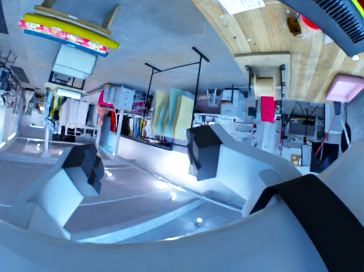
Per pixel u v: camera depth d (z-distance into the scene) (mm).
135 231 3105
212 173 57
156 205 5073
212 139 53
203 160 53
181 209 4575
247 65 659
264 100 724
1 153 3603
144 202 5132
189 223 4128
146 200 5333
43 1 598
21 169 3961
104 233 2497
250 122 5921
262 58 554
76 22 929
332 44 268
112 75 3872
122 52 2460
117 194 5270
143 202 5115
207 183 6856
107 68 3337
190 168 7587
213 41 1806
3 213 1389
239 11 345
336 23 60
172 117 2387
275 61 539
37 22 685
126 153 11618
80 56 1657
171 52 2326
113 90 5073
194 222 4191
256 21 366
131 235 3007
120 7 1265
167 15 1408
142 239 3009
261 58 557
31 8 811
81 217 3127
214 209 5275
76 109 10933
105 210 3916
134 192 5841
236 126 6321
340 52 271
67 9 1119
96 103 11262
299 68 533
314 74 515
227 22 417
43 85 5623
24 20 571
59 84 1934
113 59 2789
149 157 9738
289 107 3818
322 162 1523
